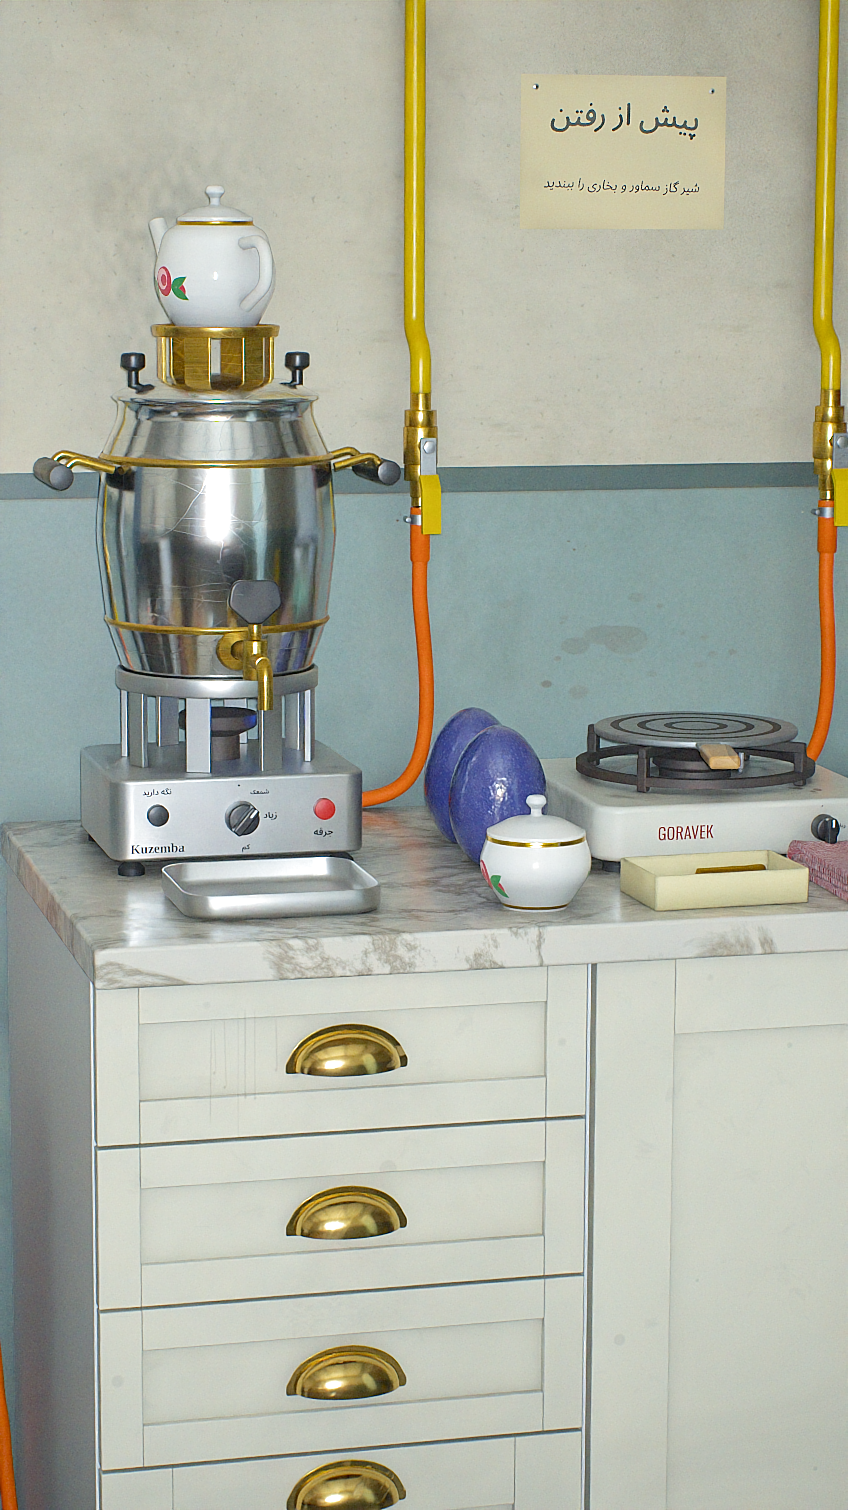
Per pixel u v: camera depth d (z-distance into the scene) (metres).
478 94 3.233
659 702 3.377
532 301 3.279
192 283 2.945
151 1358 2.783
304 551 2.964
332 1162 2.788
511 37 3.233
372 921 2.778
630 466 3.331
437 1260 2.825
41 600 3.202
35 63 3.123
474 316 3.267
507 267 3.267
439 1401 2.846
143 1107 2.739
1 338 3.154
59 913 2.854
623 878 2.896
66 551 3.201
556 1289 2.857
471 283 3.261
